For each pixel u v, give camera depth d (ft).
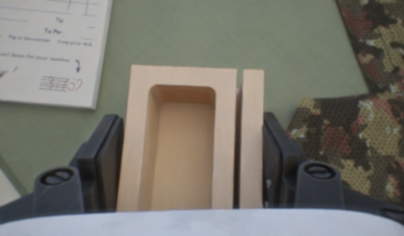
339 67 0.585
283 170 0.351
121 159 0.443
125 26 0.614
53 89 0.566
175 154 0.518
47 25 0.591
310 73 0.584
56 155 0.570
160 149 0.521
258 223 0.222
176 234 0.209
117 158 0.419
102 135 0.386
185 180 0.510
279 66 0.589
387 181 0.520
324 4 0.610
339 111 0.517
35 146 0.574
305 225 0.221
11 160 0.570
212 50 0.599
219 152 0.417
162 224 0.221
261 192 0.405
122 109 0.582
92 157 0.338
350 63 0.586
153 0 0.623
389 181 0.520
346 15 0.596
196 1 0.620
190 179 0.510
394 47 0.581
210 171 0.511
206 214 0.233
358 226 0.223
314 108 0.525
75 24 0.589
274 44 0.598
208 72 0.439
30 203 0.311
